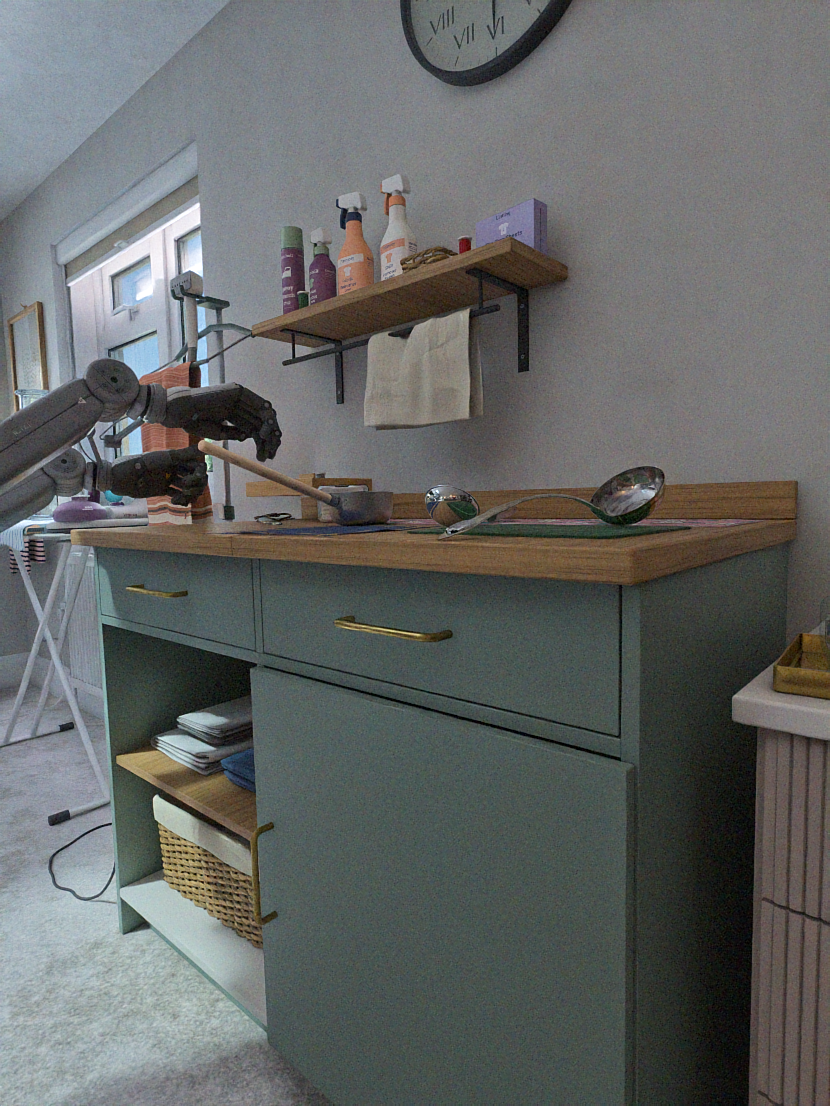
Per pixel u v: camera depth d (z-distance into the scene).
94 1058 1.101
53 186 2.781
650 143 1.110
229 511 1.847
